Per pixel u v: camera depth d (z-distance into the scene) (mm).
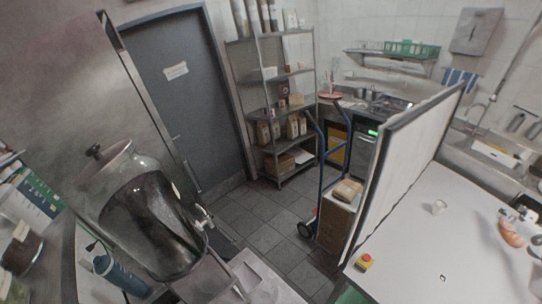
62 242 234
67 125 555
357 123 1524
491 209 751
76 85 469
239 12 804
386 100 1431
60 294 173
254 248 1934
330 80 1514
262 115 1611
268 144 1967
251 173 2374
